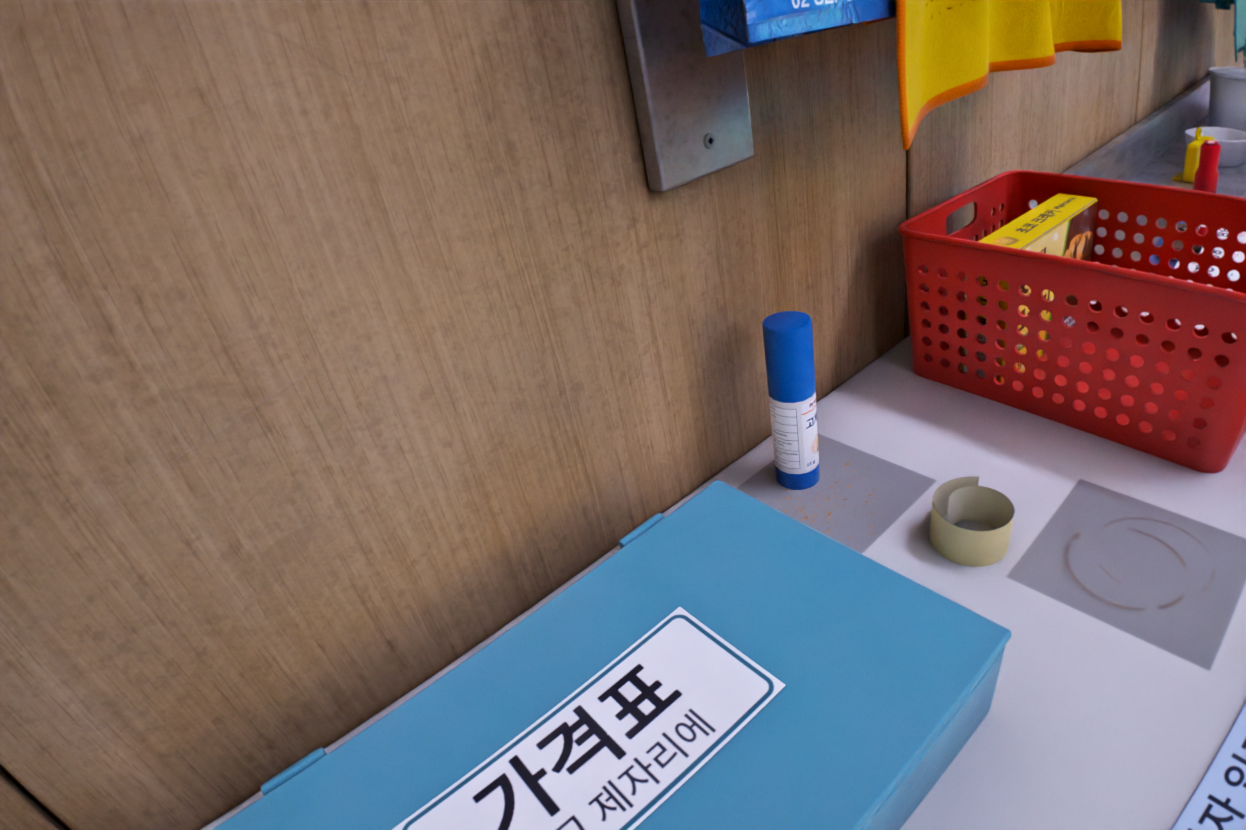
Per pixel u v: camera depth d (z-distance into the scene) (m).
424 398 0.252
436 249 0.238
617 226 0.286
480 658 0.239
